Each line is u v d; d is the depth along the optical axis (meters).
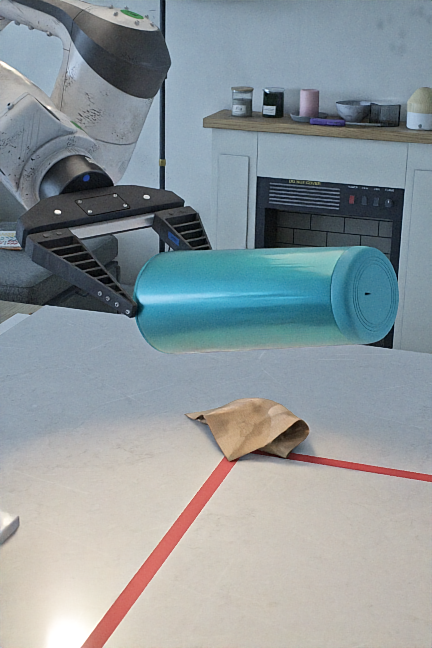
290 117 4.081
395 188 3.915
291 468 1.414
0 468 1.399
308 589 1.154
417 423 1.553
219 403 1.605
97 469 1.401
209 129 4.291
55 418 1.545
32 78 4.460
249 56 4.154
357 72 4.046
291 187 4.034
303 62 4.097
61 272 0.901
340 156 3.937
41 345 1.816
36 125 0.959
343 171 3.951
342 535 1.259
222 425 1.476
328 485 1.372
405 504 1.330
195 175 4.368
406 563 1.205
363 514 1.305
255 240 4.142
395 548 1.234
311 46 4.070
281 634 1.079
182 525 1.272
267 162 4.029
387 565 1.201
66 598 1.130
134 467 1.408
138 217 0.977
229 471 1.402
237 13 4.118
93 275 0.898
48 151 0.983
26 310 3.414
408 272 3.985
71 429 1.512
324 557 1.213
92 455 1.438
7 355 1.770
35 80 4.458
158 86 1.086
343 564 1.201
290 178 4.021
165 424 1.533
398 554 1.223
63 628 1.081
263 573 1.181
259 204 4.093
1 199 4.677
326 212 4.021
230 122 4.005
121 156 1.108
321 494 1.350
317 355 1.797
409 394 1.651
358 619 1.105
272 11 4.075
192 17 4.176
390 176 3.903
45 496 1.332
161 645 1.058
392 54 3.988
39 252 0.905
